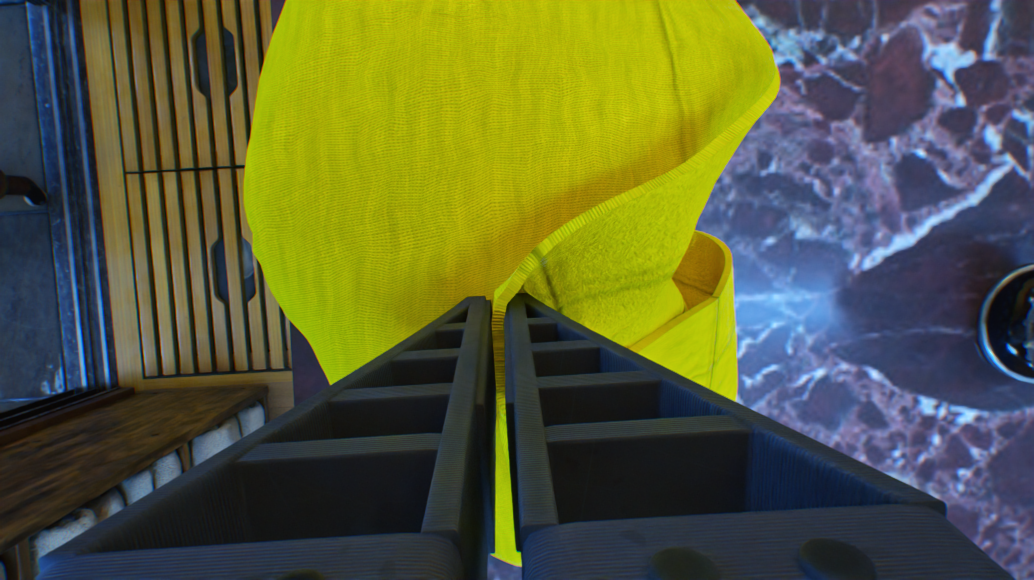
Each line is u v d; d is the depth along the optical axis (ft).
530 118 0.397
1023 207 0.809
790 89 0.802
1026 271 0.804
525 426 0.201
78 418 3.307
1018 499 0.833
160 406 3.474
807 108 0.803
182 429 2.952
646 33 0.452
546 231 0.398
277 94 0.400
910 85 0.800
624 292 0.381
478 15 0.406
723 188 0.810
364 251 0.397
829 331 0.821
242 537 0.197
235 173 3.852
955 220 0.810
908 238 0.812
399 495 0.196
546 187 0.396
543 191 0.396
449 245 0.393
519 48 0.404
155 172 3.937
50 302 3.863
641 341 0.436
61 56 3.765
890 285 0.816
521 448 0.186
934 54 0.797
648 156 0.408
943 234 0.812
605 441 0.192
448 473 0.174
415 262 0.394
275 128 0.396
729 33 0.458
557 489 0.196
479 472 0.228
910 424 0.828
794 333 0.821
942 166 0.806
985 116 0.802
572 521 0.199
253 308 3.851
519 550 0.247
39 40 3.753
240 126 3.781
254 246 0.416
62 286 3.846
